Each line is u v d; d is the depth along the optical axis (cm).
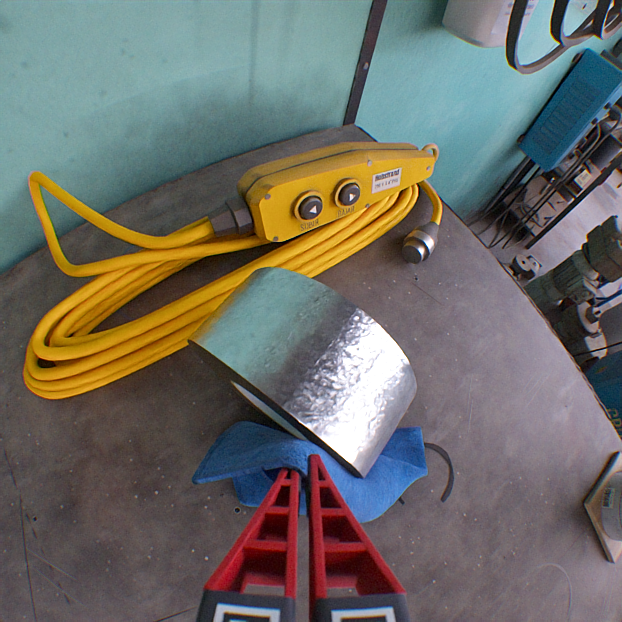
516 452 27.4
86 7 15.7
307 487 10.4
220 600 5.1
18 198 25.7
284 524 8.6
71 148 26.2
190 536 21.4
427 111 59.3
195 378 27.2
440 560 22.4
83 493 21.2
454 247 37.8
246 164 39.5
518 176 154.9
